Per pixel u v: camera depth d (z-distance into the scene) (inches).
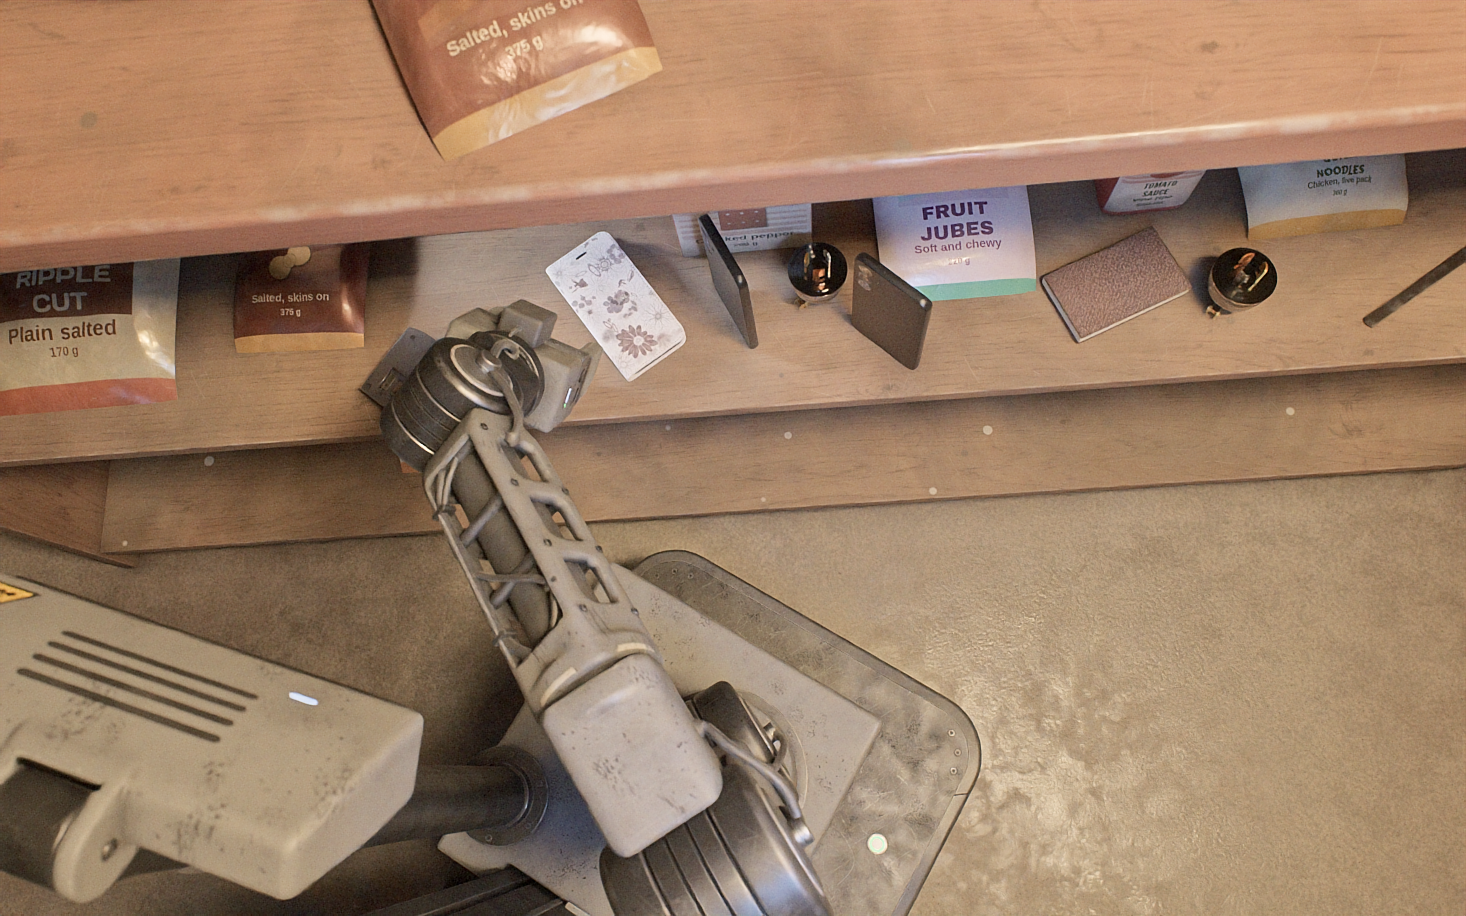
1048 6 25.54
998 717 60.48
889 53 25.59
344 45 27.10
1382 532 61.29
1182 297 43.71
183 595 66.89
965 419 61.31
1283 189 42.59
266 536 63.28
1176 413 60.28
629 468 62.36
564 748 23.66
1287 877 56.94
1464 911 55.74
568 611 24.71
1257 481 62.72
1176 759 59.02
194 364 47.02
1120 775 59.06
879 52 25.62
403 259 47.48
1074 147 24.62
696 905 22.17
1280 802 57.95
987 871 58.36
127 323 45.60
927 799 50.33
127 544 63.95
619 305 45.21
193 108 27.00
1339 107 24.15
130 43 27.73
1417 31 24.48
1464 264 43.00
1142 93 24.69
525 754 43.10
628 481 62.15
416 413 28.83
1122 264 43.48
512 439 28.18
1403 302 42.59
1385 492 61.87
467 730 63.01
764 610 53.43
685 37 26.24
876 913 49.20
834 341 44.57
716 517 65.11
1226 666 60.09
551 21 25.32
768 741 35.10
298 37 27.30
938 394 43.59
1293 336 42.84
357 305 46.27
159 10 27.93
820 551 63.96
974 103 25.02
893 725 51.37
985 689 60.95
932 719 51.28
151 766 17.68
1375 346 42.43
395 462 63.80
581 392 35.85
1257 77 24.54
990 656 61.42
